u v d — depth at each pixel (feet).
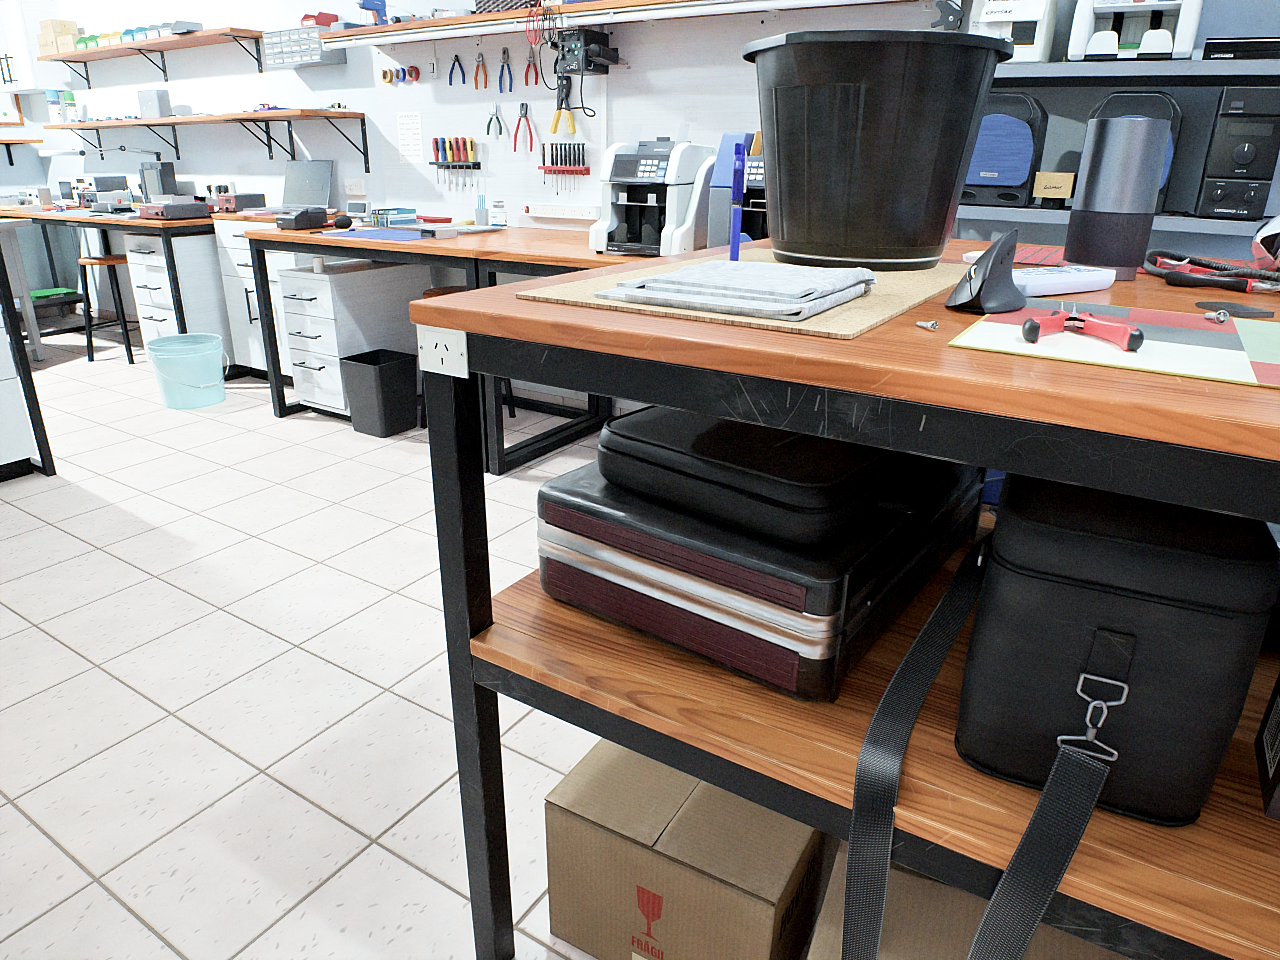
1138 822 2.170
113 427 10.948
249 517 8.275
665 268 3.342
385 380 10.376
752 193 7.462
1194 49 6.844
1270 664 2.871
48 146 17.331
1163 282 3.354
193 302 12.698
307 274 10.460
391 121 11.816
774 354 2.000
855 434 1.972
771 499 2.584
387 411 10.536
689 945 3.377
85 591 6.817
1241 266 3.958
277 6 12.434
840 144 3.140
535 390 11.985
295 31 11.900
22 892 3.984
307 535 7.904
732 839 3.352
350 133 12.412
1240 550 1.908
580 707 2.791
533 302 2.618
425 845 4.356
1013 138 6.901
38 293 17.632
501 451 9.367
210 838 4.360
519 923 3.921
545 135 10.505
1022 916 2.065
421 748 5.081
